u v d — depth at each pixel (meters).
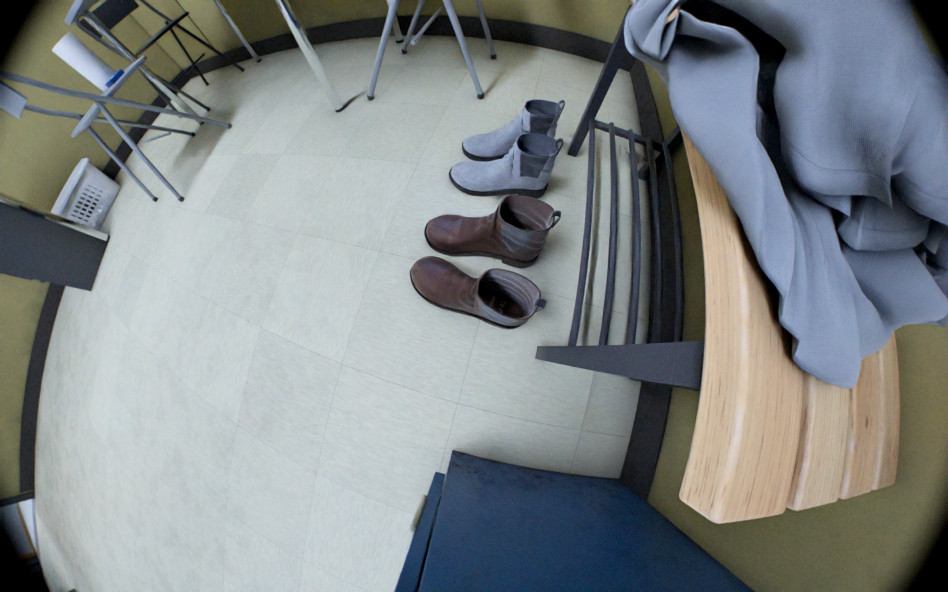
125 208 0.693
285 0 0.331
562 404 0.483
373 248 0.576
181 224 0.629
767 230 0.075
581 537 0.237
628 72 0.798
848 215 0.050
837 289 0.060
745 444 0.066
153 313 0.539
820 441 0.060
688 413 0.330
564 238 0.578
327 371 0.503
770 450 0.063
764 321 0.079
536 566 0.184
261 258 0.578
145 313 0.539
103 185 0.637
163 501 0.374
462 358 0.511
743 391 0.072
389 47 0.848
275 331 0.526
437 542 0.200
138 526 0.328
